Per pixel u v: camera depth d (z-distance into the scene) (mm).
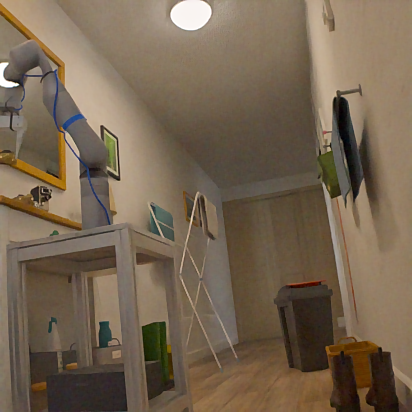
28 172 1977
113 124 3099
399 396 1380
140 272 3145
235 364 3312
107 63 3158
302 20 2944
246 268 6339
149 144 3805
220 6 2730
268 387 2067
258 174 6209
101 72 3027
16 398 1088
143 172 3546
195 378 2753
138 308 1069
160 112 4072
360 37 1173
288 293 2532
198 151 5122
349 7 1233
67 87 2509
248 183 6575
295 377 2261
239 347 5151
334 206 3564
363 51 1175
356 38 1236
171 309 1373
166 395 1260
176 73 3455
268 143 5118
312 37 2683
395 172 1067
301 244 6181
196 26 2745
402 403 1323
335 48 1737
